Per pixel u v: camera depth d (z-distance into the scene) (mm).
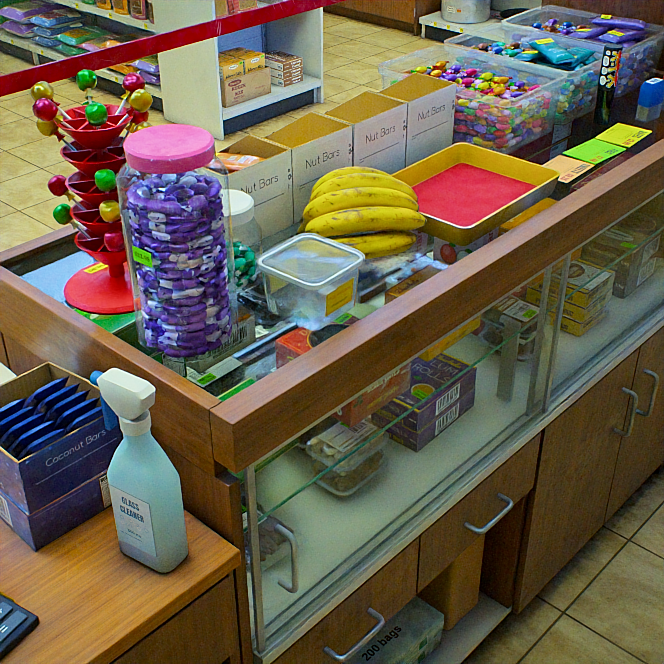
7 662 1030
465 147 1684
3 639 1037
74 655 1037
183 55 4482
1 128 4683
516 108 1721
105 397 1039
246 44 4986
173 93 4654
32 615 1068
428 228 1458
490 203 1548
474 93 1743
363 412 1453
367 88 5176
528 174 1615
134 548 1135
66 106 4945
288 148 1434
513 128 1738
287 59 4793
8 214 3878
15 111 4883
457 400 1725
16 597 1105
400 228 1383
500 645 2080
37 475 1117
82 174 1267
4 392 1246
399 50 5757
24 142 4530
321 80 4913
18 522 1164
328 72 5408
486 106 1720
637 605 2173
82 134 1165
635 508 2437
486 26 5721
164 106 4748
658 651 2067
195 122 4628
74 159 1217
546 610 2161
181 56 4495
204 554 1160
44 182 4143
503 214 1475
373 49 5776
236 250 1303
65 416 1149
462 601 1986
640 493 2484
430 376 1710
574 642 2087
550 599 2188
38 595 1108
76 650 1043
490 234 1741
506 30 5647
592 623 2130
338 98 5043
